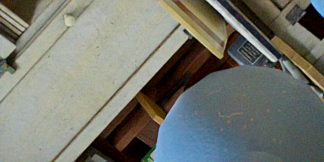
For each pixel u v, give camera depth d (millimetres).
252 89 87
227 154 84
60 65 2275
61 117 2356
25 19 2227
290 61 2446
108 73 2351
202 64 2996
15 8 2294
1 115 2273
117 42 2316
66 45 2254
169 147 88
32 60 2225
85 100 2362
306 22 3039
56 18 2195
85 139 2417
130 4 2276
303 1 2142
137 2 2282
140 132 2964
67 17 2175
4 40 2164
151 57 2377
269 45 2109
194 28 2090
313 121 86
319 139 85
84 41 2271
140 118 2880
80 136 2405
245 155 83
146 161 2804
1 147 2321
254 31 2069
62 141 2396
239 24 2041
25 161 2376
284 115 85
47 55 2244
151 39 2357
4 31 2183
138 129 2897
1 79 2213
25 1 2279
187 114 87
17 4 2299
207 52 2863
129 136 2896
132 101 2830
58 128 2369
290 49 2460
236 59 2720
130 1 2271
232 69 91
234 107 85
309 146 85
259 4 2089
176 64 2907
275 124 84
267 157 83
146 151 3076
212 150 84
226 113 85
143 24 2323
